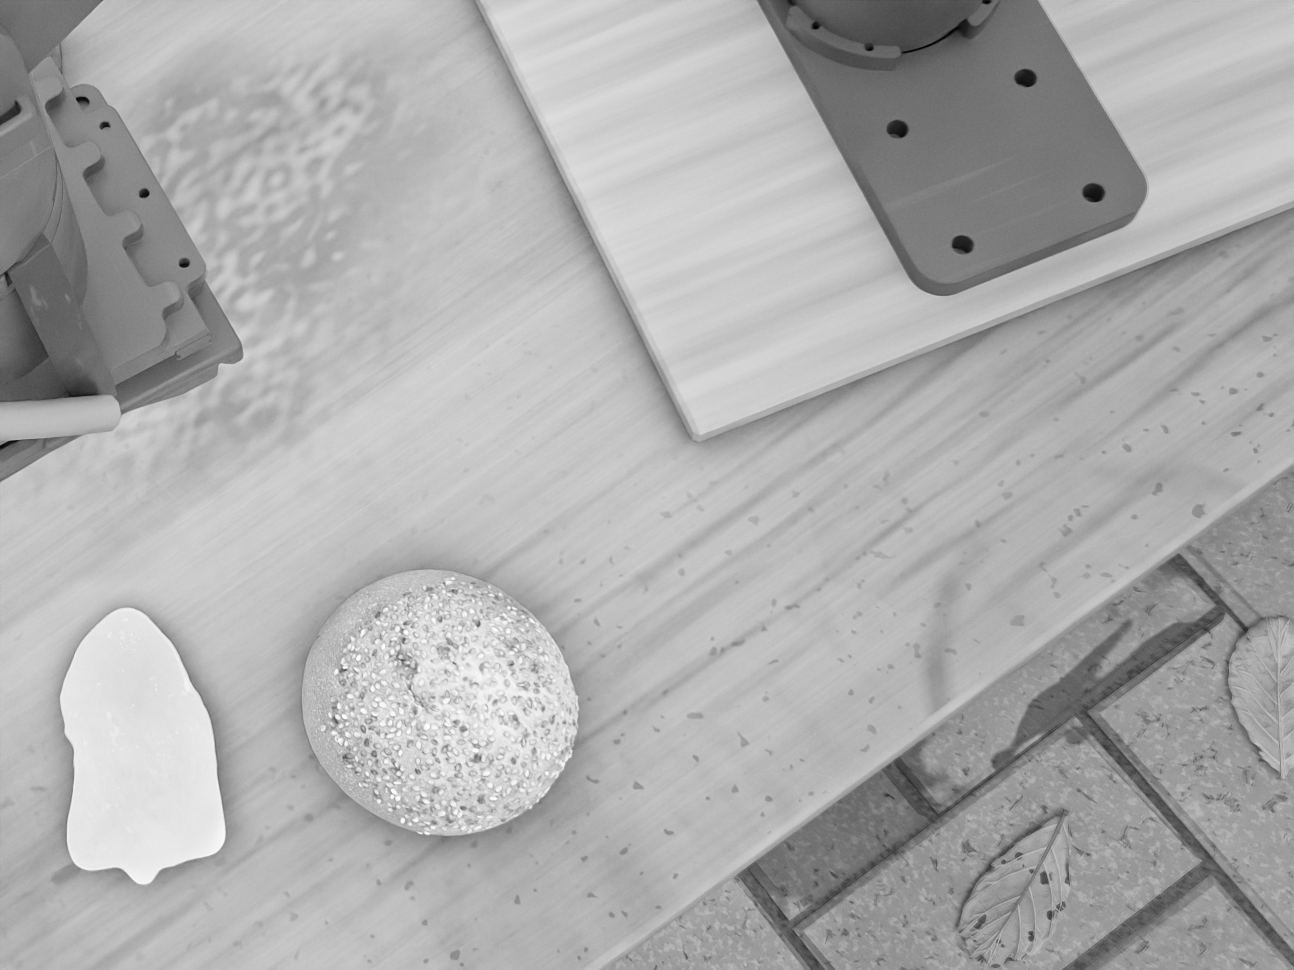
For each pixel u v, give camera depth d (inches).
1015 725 57.09
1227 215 27.34
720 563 27.29
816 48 28.35
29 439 21.97
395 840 26.76
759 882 56.84
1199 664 56.93
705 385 27.60
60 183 20.03
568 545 27.64
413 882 26.57
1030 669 57.49
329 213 29.58
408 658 26.08
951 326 27.39
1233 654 56.79
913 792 57.05
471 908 26.37
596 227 28.53
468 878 26.49
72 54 30.97
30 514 28.82
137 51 30.84
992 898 55.69
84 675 27.77
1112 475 26.94
